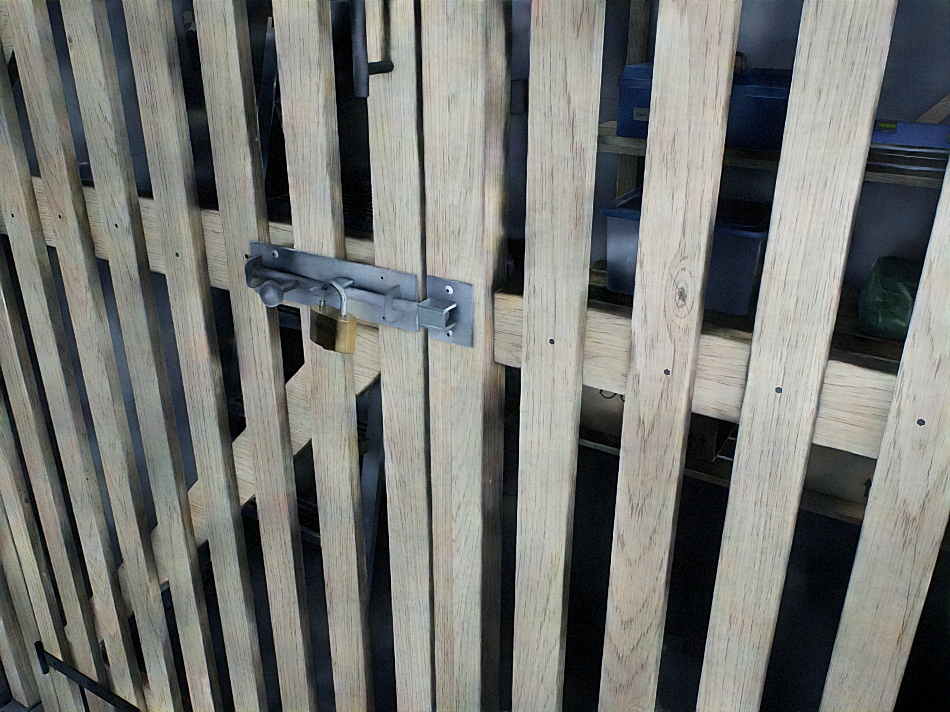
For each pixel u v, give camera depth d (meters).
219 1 0.760
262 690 1.181
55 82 0.936
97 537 1.249
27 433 1.246
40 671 1.553
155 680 1.319
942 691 1.708
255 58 1.861
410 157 0.712
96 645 1.415
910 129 1.996
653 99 0.588
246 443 1.006
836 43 0.517
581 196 0.643
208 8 0.770
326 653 1.795
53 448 1.638
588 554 2.108
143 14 0.815
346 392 0.862
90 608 1.389
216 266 0.919
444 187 0.705
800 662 1.778
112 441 1.129
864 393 0.603
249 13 1.819
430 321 0.734
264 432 0.951
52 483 1.273
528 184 0.663
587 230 0.659
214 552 1.096
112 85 0.888
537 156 0.650
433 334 0.765
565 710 1.659
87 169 1.571
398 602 0.935
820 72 0.527
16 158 1.017
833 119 0.533
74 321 1.072
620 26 2.363
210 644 1.215
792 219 0.568
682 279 0.624
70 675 1.479
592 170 0.642
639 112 2.042
